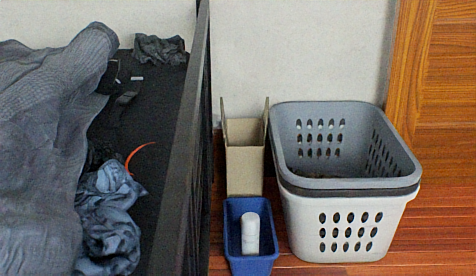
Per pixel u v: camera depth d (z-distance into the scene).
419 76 1.599
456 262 1.429
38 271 0.542
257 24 1.627
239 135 1.742
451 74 1.615
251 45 1.658
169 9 1.600
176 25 1.623
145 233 0.740
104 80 1.194
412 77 1.599
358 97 1.749
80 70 1.079
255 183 1.590
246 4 1.598
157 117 1.111
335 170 1.788
